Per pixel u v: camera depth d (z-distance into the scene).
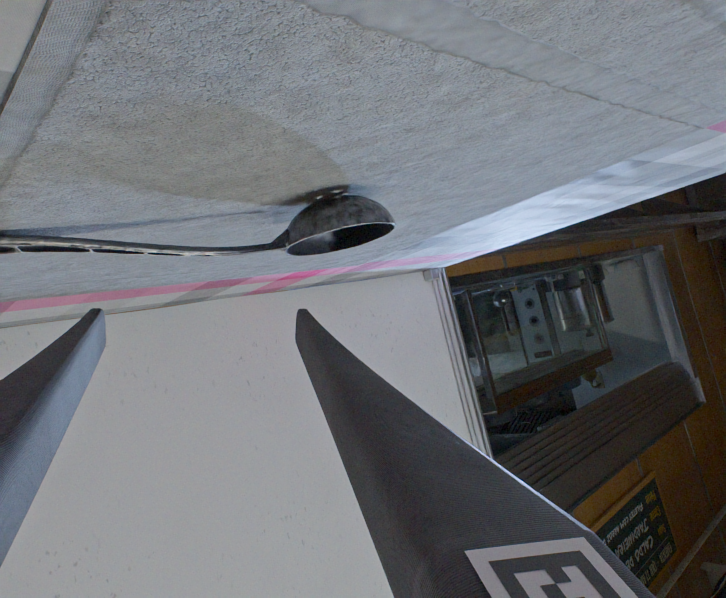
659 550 2.266
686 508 2.561
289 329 0.721
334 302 0.778
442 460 0.091
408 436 0.098
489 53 0.191
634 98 0.280
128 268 0.379
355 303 0.808
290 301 0.731
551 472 1.960
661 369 2.899
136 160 0.209
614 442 2.291
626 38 0.209
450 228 0.534
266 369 0.681
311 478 0.696
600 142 0.349
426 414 0.107
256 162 0.238
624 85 0.258
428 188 0.356
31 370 0.113
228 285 0.568
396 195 0.353
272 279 0.599
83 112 0.168
